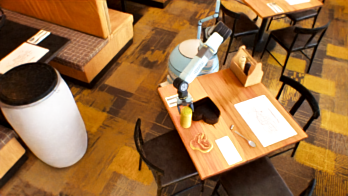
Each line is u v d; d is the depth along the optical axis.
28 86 1.892
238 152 1.807
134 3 4.513
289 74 3.413
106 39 3.121
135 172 2.487
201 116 1.954
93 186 2.391
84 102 3.042
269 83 3.298
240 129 1.933
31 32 2.673
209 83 2.239
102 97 3.097
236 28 3.263
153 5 4.434
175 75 2.585
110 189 2.376
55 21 3.248
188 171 2.006
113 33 3.217
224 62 3.469
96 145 2.672
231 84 2.236
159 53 3.646
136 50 3.680
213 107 2.038
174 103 2.081
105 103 3.038
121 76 3.334
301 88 2.246
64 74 3.164
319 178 2.480
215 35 1.708
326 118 2.950
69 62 2.881
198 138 1.822
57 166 2.456
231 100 2.118
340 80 3.356
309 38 2.946
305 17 3.507
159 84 3.076
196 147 1.794
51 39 2.602
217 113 2.011
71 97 2.153
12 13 3.444
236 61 2.312
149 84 3.250
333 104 3.088
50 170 2.486
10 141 2.275
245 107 2.069
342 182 2.458
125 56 3.592
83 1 2.809
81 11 2.931
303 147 2.698
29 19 3.360
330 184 2.443
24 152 2.470
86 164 2.533
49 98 1.893
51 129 2.024
